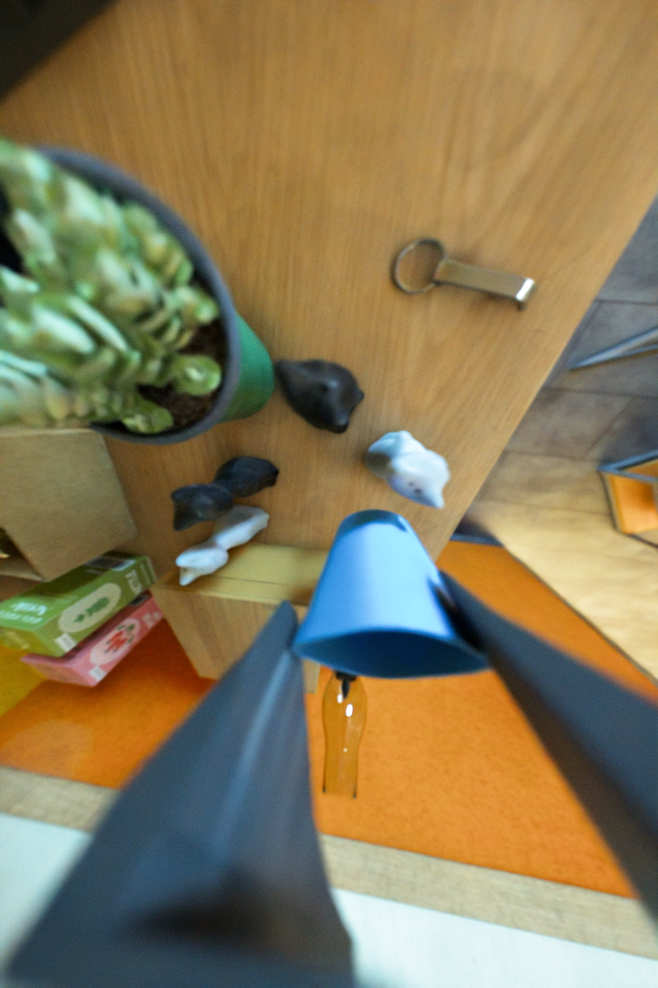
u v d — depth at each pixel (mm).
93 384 86
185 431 121
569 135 111
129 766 359
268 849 56
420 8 99
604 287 700
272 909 52
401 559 100
